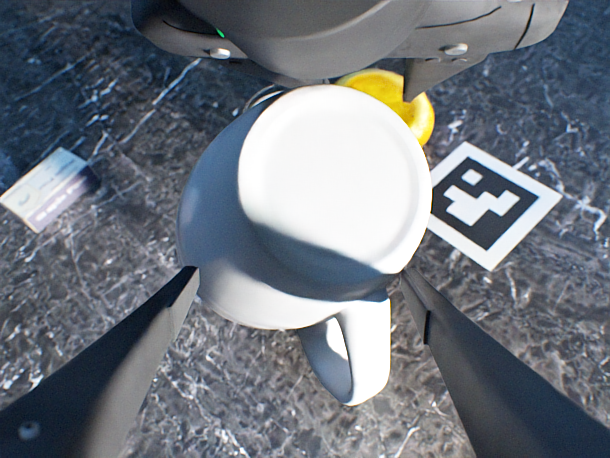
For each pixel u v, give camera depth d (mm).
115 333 107
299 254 122
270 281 128
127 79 439
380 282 131
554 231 291
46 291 319
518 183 315
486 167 325
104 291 313
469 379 95
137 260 323
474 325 114
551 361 249
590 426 78
